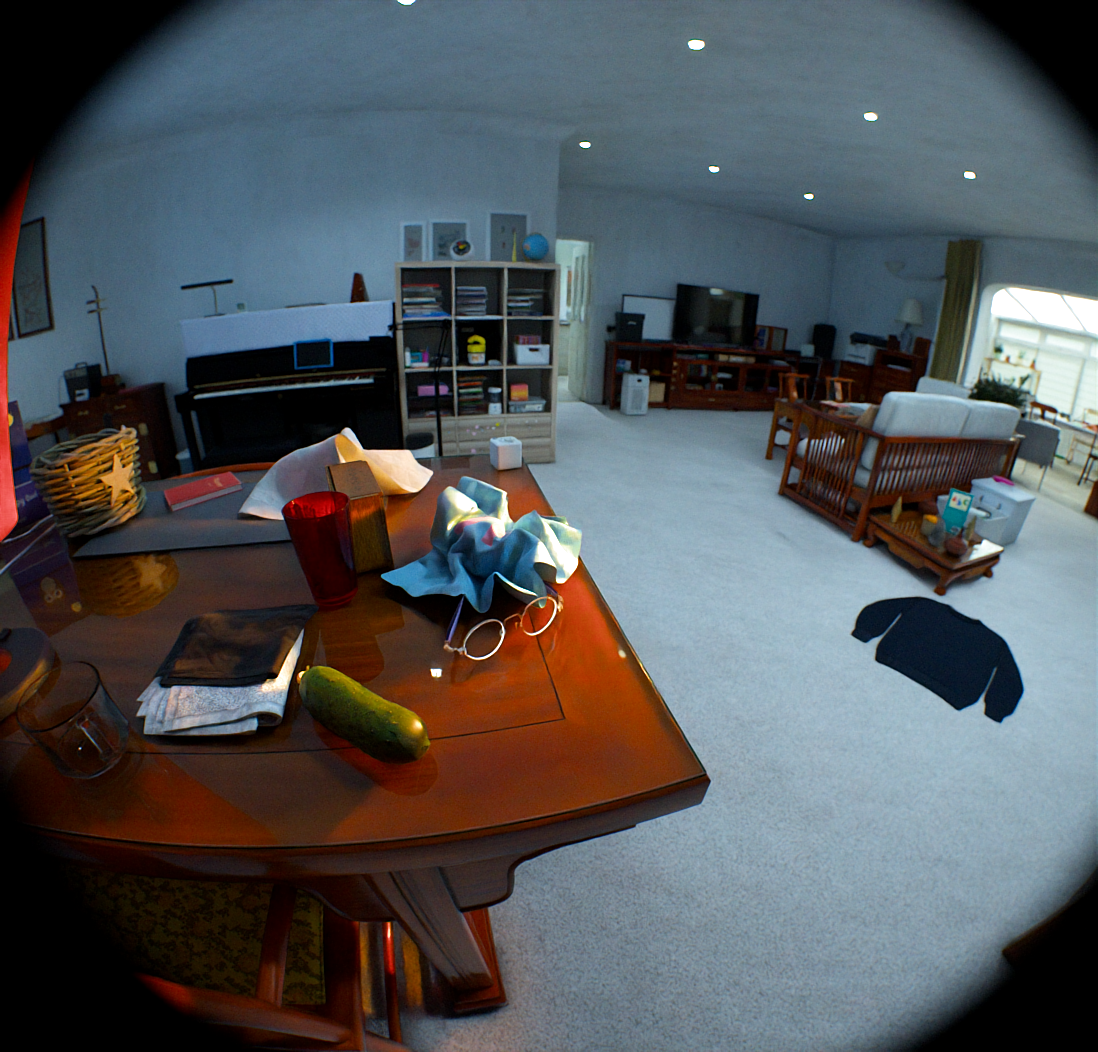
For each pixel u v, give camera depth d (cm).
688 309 526.0
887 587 205.2
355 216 272.5
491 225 299.4
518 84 213.1
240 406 272.1
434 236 291.9
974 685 137.8
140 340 254.9
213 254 250.7
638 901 83.4
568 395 612.4
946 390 386.1
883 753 117.4
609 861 92.8
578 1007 61.5
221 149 220.0
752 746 124.5
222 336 246.6
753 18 129.4
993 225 305.6
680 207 490.0
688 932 76.1
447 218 291.7
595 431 444.4
